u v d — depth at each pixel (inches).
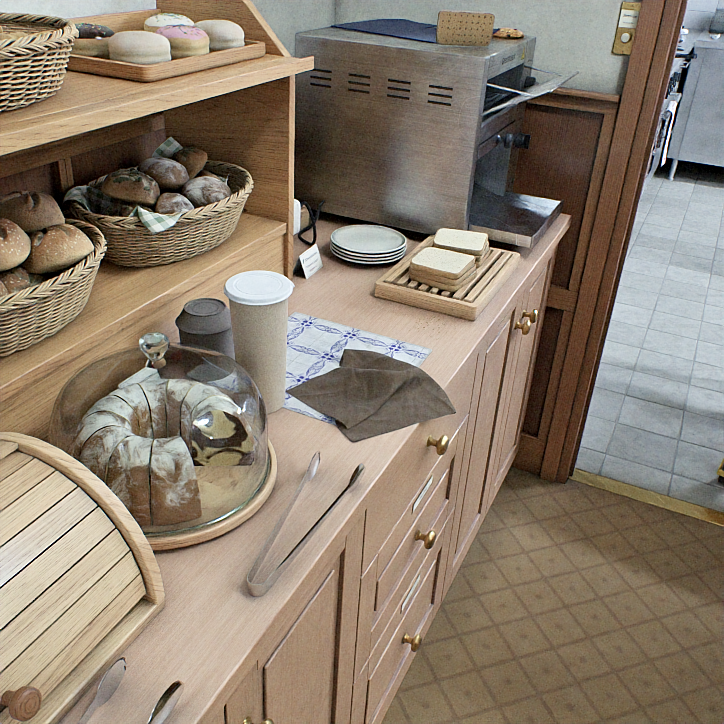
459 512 66.72
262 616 31.02
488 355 61.15
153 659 28.98
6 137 30.15
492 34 68.29
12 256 37.92
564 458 91.30
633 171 73.96
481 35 62.38
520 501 89.60
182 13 52.89
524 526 85.91
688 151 203.77
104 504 29.00
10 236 38.01
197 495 34.32
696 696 67.92
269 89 52.61
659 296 142.46
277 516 36.19
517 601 76.33
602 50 71.38
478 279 58.95
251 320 39.87
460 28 61.66
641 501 90.79
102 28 43.53
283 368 42.62
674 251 163.06
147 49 41.53
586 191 77.36
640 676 69.43
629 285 146.16
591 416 106.11
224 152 56.39
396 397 45.37
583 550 83.10
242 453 38.03
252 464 38.42
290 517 36.18
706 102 197.00
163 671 28.55
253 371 41.71
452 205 64.76
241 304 39.51
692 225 178.39
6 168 46.99
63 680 27.37
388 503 45.11
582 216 78.62
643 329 130.27
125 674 28.36
